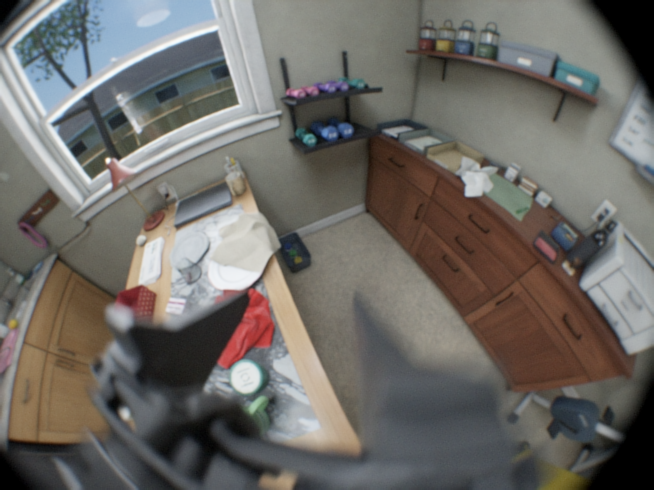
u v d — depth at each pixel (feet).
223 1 1.494
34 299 1.612
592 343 0.732
